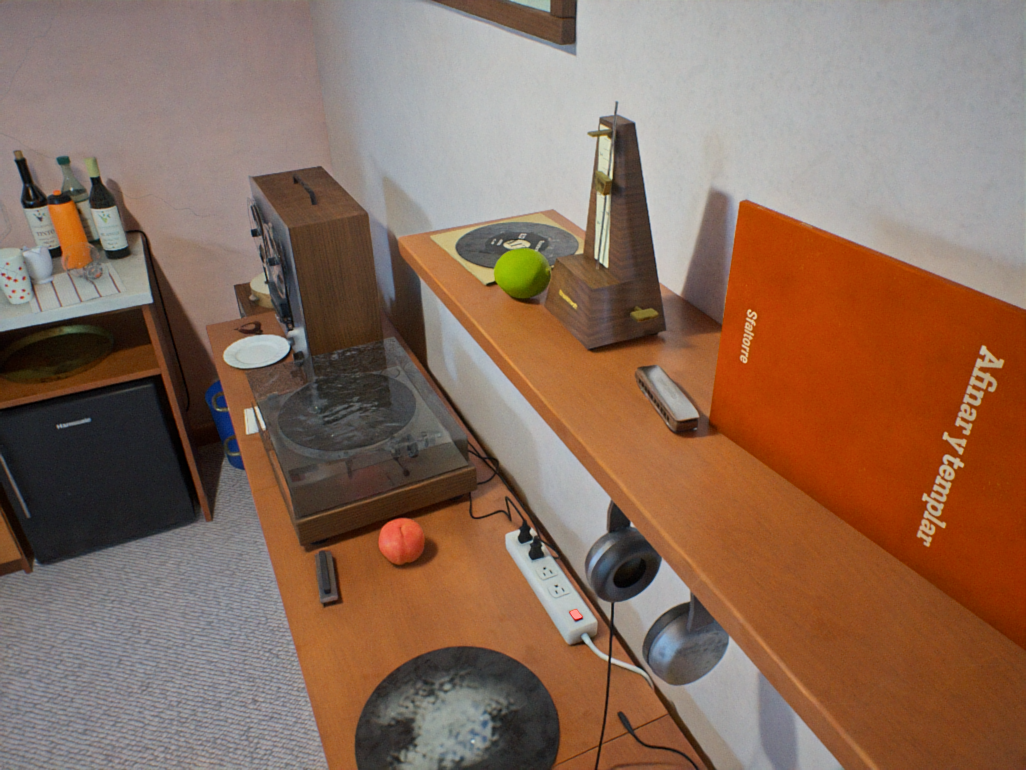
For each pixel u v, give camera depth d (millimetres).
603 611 1485
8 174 2390
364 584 1424
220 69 2496
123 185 2538
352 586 1420
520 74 1265
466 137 1545
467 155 1564
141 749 2006
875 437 594
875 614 565
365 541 1516
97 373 2361
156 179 2571
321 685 1246
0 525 2387
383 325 2251
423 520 1563
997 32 561
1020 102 558
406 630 1335
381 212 2304
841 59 689
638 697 1219
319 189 1947
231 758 1982
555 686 1238
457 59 1492
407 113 1853
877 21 647
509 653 1292
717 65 836
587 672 1259
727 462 713
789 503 665
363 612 1369
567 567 1604
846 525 642
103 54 2346
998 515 525
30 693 2150
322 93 2650
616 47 1000
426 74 1669
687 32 867
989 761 470
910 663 529
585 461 744
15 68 2273
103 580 2496
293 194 1919
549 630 1330
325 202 1868
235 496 2828
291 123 2664
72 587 2473
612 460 718
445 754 1138
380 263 2470
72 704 2120
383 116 2044
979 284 620
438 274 1061
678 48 888
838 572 599
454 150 1624
